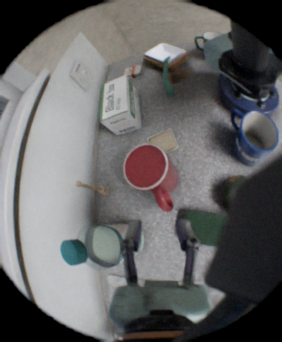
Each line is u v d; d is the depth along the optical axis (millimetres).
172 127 375
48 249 240
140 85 447
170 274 295
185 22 658
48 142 286
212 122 342
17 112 221
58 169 310
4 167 183
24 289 132
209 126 343
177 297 62
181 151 354
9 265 135
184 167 343
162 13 595
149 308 55
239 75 146
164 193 318
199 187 322
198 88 375
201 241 267
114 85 367
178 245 308
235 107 295
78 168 374
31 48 193
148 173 265
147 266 317
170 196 322
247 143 218
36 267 195
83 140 403
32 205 231
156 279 302
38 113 257
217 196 304
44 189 266
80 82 379
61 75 313
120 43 707
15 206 195
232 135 319
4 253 146
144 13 597
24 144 228
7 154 188
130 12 581
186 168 341
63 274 251
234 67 150
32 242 208
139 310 54
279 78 934
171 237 317
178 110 381
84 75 390
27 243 197
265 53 96
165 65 294
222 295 356
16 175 207
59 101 316
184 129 363
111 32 599
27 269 173
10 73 183
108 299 323
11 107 232
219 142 327
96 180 418
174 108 386
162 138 371
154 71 445
